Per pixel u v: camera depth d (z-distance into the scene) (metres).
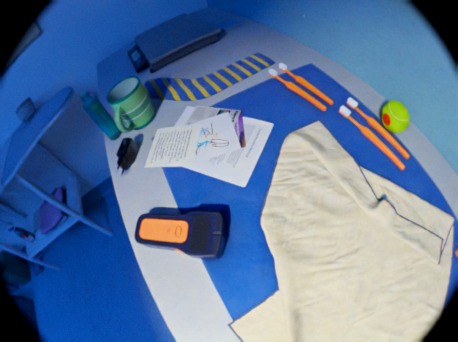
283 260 0.310
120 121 0.444
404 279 0.254
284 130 0.437
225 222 0.366
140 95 0.458
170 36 0.665
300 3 0.471
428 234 0.271
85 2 0.602
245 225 0.362
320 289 0.287
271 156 0.414
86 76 0.901
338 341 0.237
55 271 1.302
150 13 0.840
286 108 0.464
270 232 0.338
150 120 0.521
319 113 0.442
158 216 0.369
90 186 1.436
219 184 0.407
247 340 0.269
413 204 0.304
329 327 0.254
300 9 0.490
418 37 0.241
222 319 0.294
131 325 1.049
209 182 0.413
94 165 1.336
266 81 0.519
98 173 1.403
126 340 0.997
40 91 0.774
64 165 1.154
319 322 0.262
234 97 0.509
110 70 0.762
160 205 0.410
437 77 0.254
